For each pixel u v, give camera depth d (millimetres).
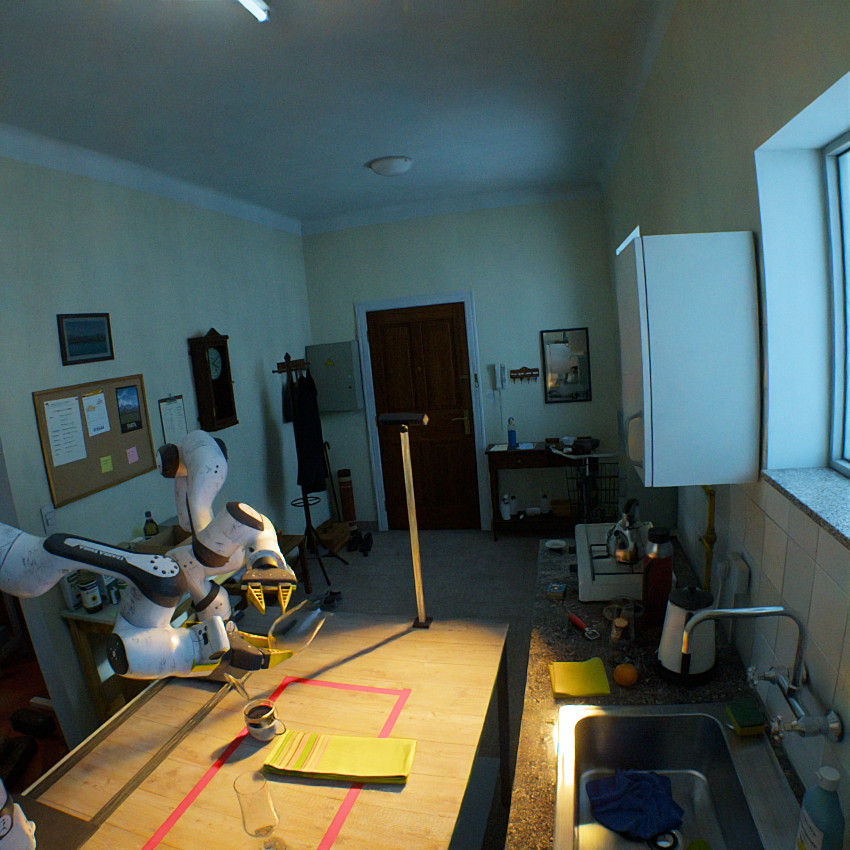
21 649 3258
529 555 4416
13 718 2480
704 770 1175
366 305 4955
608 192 3875
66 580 2227
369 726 1379
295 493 4697
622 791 1150
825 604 888
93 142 2360
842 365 1098
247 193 3770
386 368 5050
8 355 2079
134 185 2836
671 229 2024
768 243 1112
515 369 4753
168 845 993
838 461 1121
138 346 2904
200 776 1205
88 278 2533
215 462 1462
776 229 1100
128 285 2822
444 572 4272
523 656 3024
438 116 2711
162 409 3087
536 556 4381
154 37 1598
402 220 4741
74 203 2416
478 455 4974
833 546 865
